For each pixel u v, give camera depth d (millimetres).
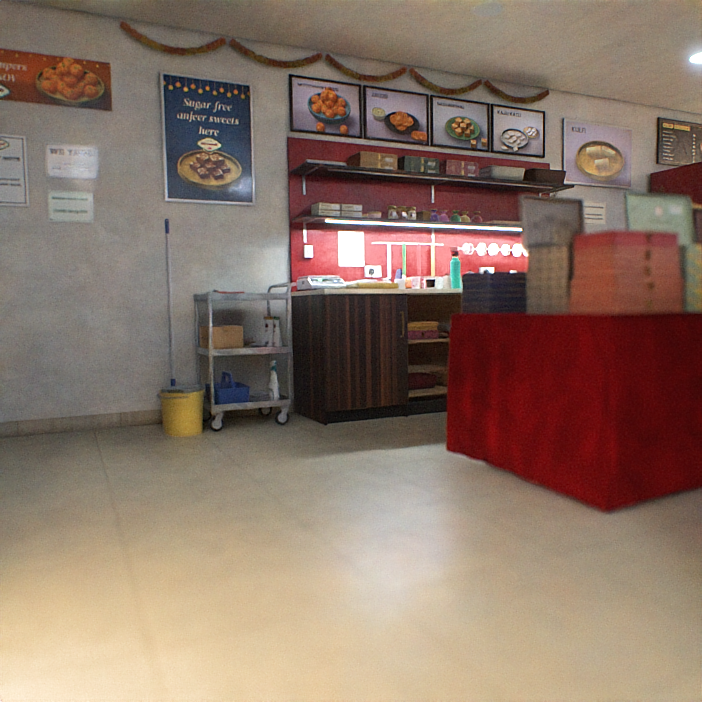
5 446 3585
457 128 5027
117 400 4086
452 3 3846
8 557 1957
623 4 3895
